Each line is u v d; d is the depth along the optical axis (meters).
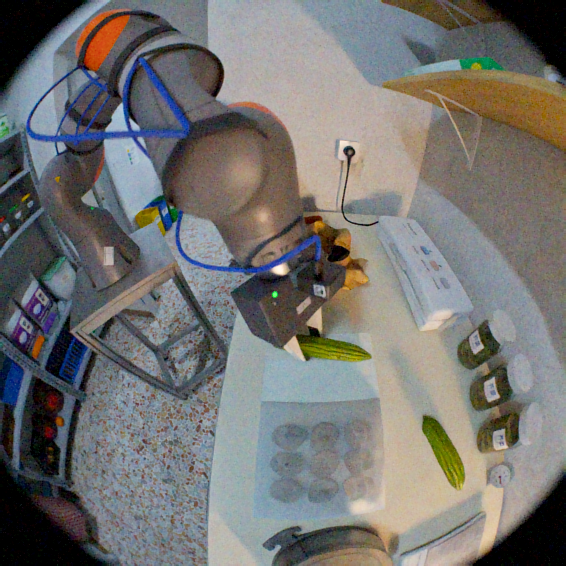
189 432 0.828
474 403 0.209
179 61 0.095
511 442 0.088
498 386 0.172
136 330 0.881
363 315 0.393
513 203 0.204
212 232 2.248
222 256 1.919
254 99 0.437
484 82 0.067
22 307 0.460
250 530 0.114
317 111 0.463
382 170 0.585
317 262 0.197
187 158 0.118
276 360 0.333
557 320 0.099
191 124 0.099
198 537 0.305
